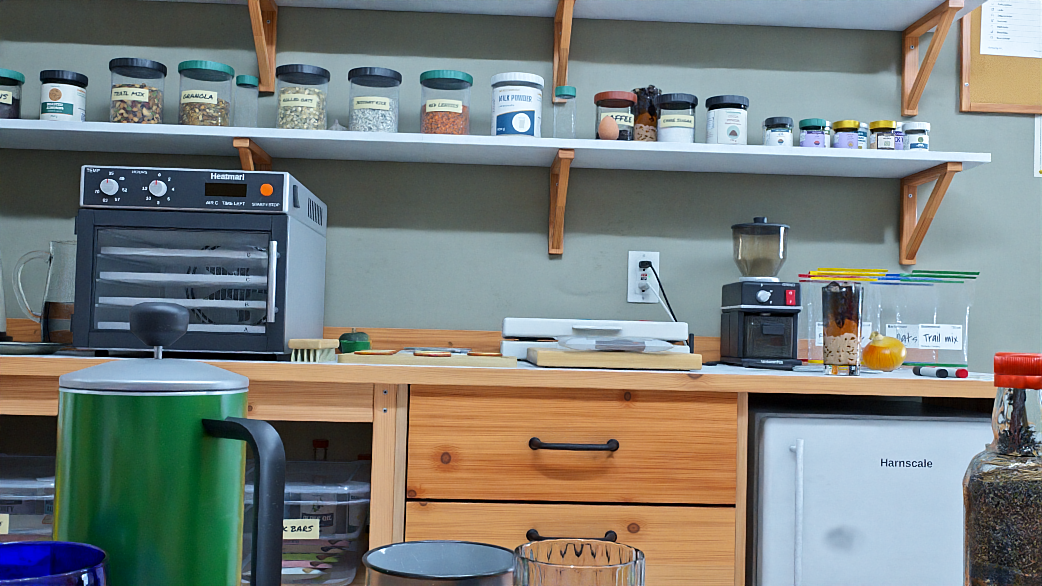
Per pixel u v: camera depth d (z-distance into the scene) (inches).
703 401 65.56
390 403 65.32
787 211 90.45
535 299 89.10
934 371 68.23
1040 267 91.32
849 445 67.00
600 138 81.38
